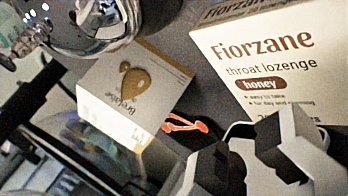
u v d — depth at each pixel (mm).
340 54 132
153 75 235
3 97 851
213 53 175
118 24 162
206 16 174
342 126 203
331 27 125
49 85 597
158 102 228
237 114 258
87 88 219
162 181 4756
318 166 76
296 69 152
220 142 119
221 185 110
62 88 939
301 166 80
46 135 571
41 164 5707
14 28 262
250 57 163
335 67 139
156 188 4786
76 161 550
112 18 158
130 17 164
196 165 117
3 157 5657
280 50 148
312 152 81
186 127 308
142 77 232
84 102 240
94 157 746
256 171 221
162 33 226
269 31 143
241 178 120
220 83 237
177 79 238
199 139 312
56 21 153
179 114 304
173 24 212
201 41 173
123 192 581
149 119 222
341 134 210
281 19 135
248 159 232
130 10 161
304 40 137
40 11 152
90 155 753
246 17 145
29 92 566
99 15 154
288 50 146
